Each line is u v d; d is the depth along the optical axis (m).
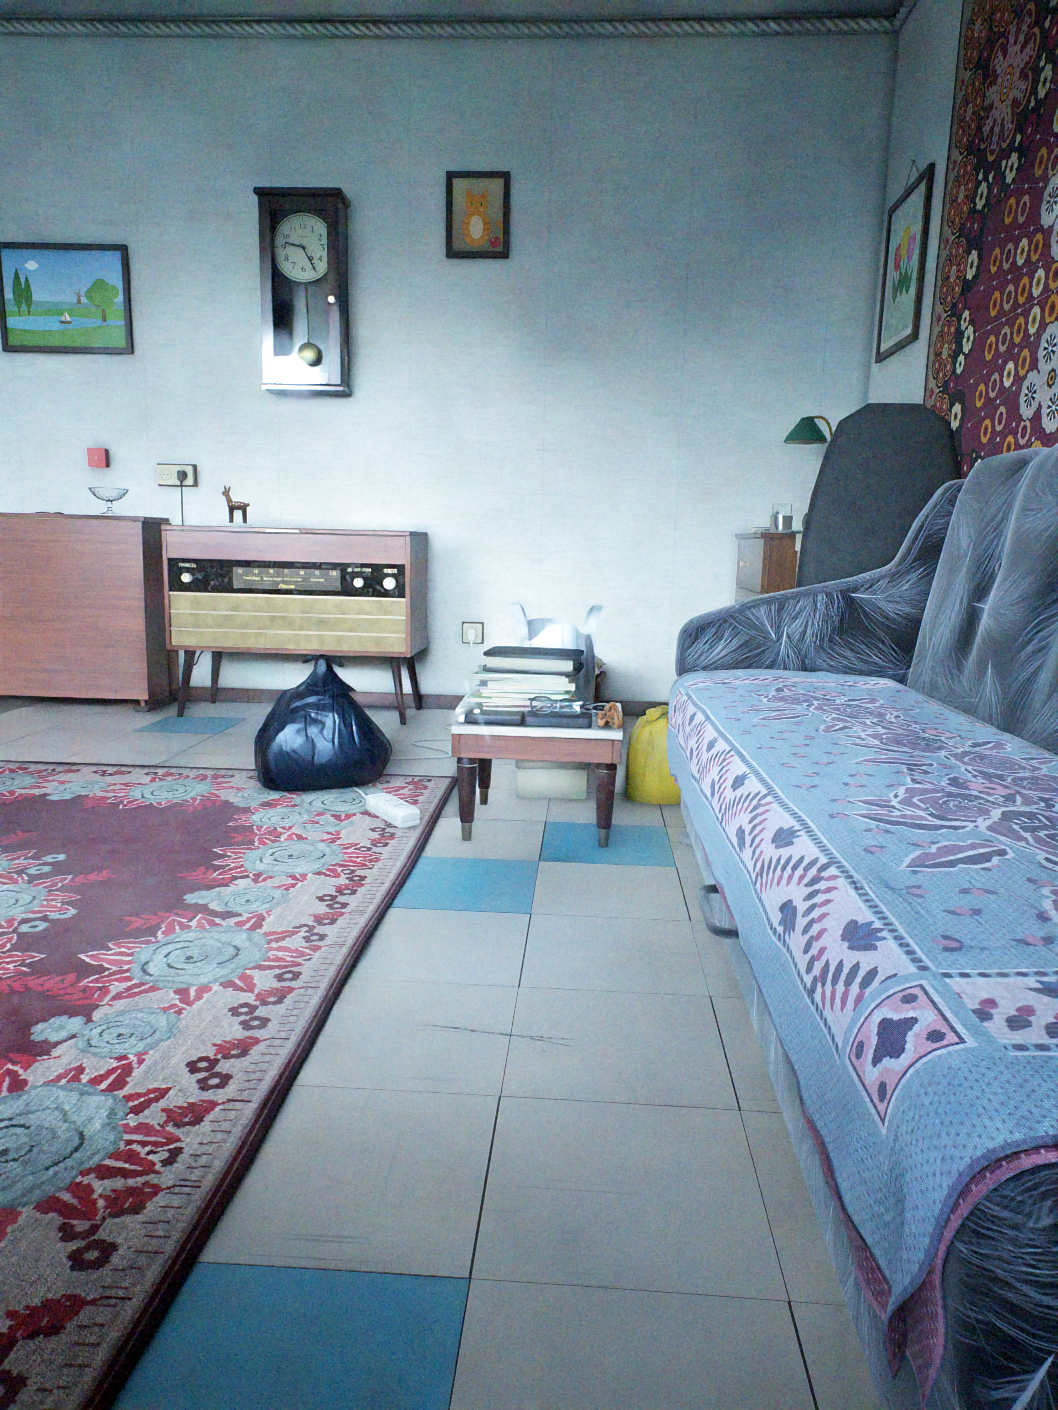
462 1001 1.453
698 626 2.257
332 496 3.830
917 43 3.227
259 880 1.924
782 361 3.643
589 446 3.737
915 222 3.134
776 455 3.701
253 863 2.023
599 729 2.143
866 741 1.385
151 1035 1.327
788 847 0.967
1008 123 2.449
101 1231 0.959
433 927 1.727
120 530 3.600
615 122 3.543
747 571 3.487
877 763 1.247
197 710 3.779
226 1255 0.938
